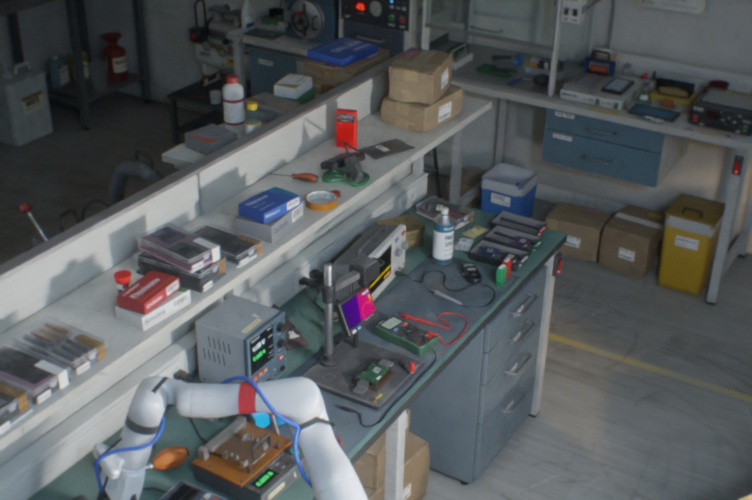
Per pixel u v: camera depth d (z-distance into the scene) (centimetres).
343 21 517.6
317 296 323.8
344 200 291.4
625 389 417.9
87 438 257.7
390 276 332.1
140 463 227.6
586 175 547.1
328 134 328.5
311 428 220.6
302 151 318.0
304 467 253.9
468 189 550.7
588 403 409.4
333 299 281.7
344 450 262.6
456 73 497.9
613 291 483.6
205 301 245.0
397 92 332.0
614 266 499.8
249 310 281.7
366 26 512.1
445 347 303.2
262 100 334.0
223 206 286.6
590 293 481.7
